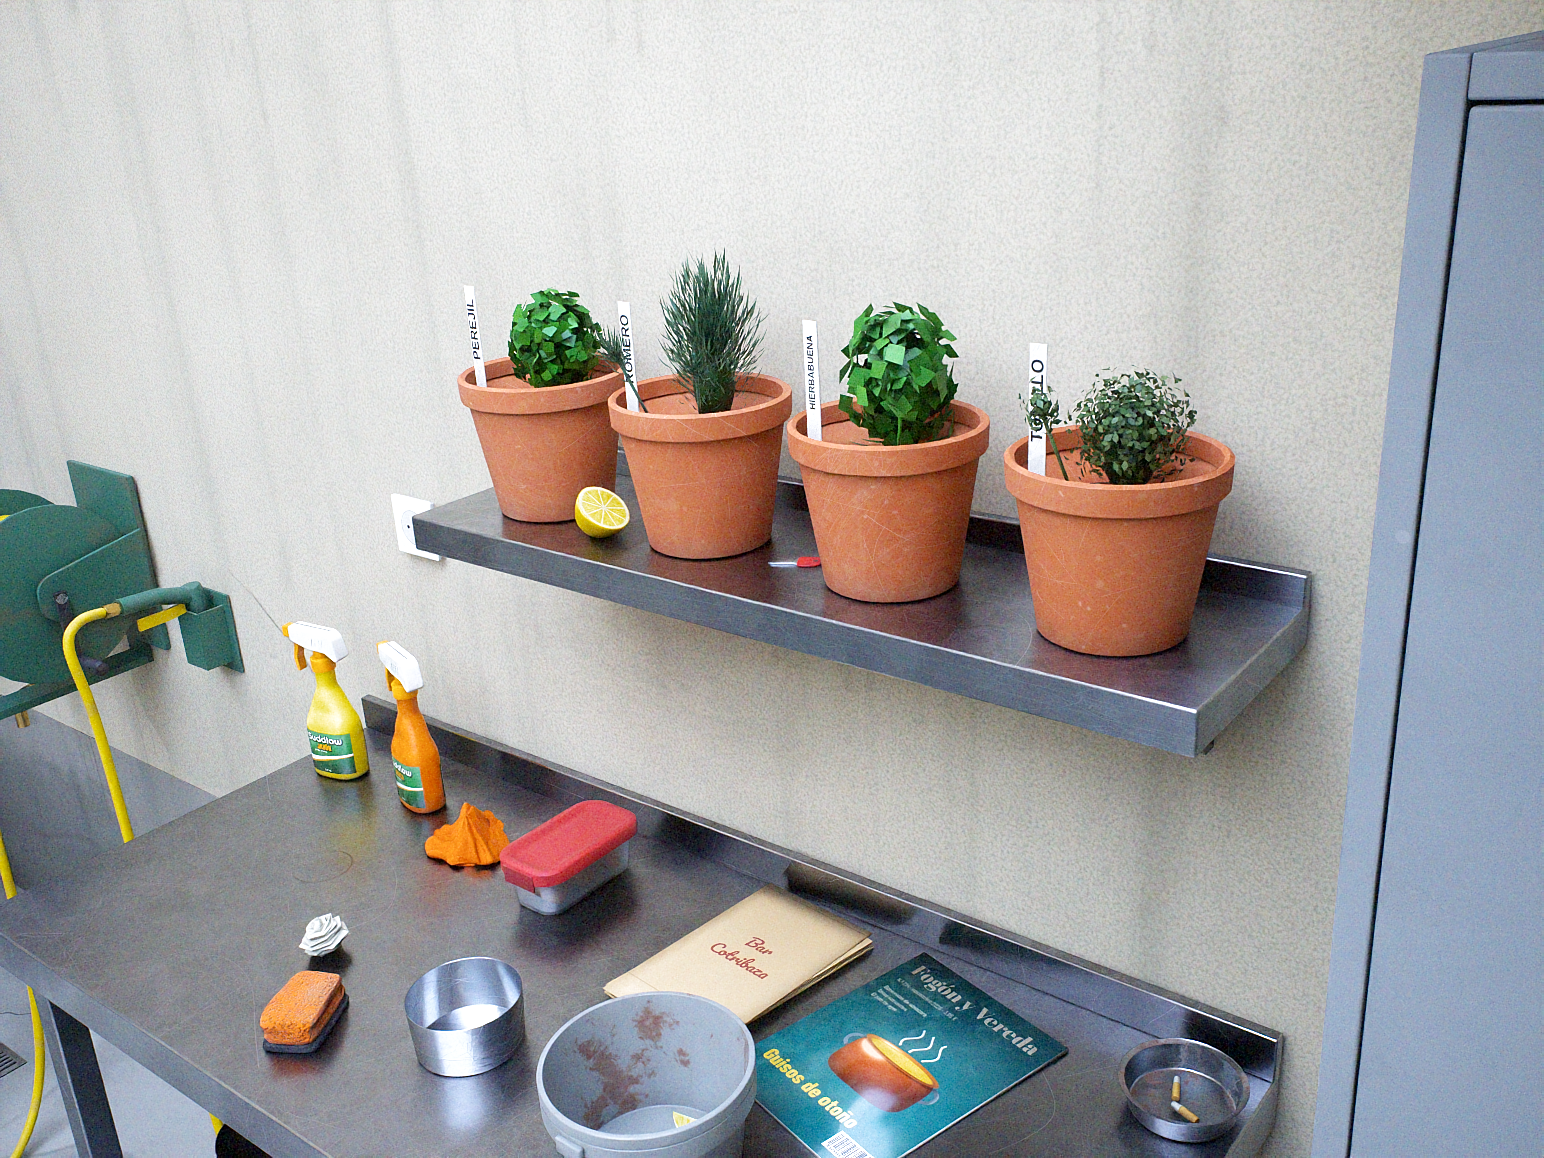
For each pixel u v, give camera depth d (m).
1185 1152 1.318
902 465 1.206
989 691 1.174
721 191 1.492
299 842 1.903
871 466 1.209
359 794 2.014
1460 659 0.720
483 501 1.621
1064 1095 1.393
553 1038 1.325
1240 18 1.127
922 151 1.334
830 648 1.266
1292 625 1.206
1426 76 0.647
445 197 1.754
